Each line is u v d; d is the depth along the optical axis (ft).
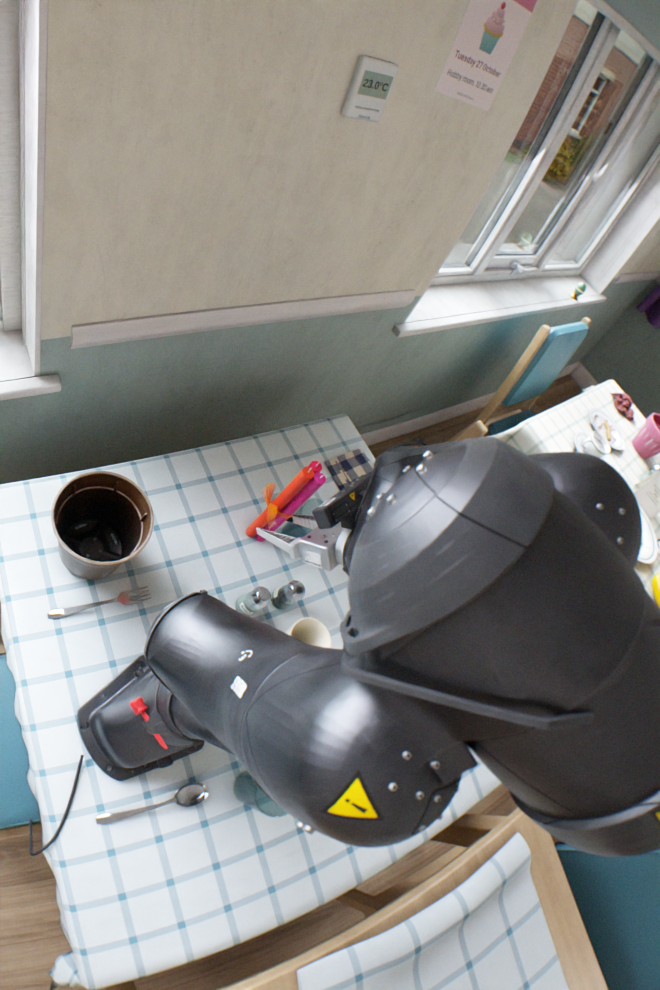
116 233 2.468
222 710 0.949
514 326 4.452
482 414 4.400
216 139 2.109
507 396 4.098
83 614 2.443
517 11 1.512
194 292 2.930
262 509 2.848
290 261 2.865
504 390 4.058
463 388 5.510
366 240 2.828
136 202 2.335
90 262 2.591
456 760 0.391
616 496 0.450
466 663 0.387
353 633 0.577
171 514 2.847
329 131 2.133
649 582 2.015
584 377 6.579
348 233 2.750
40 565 2.638
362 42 1.733
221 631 1.207
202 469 3.060
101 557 2.647
